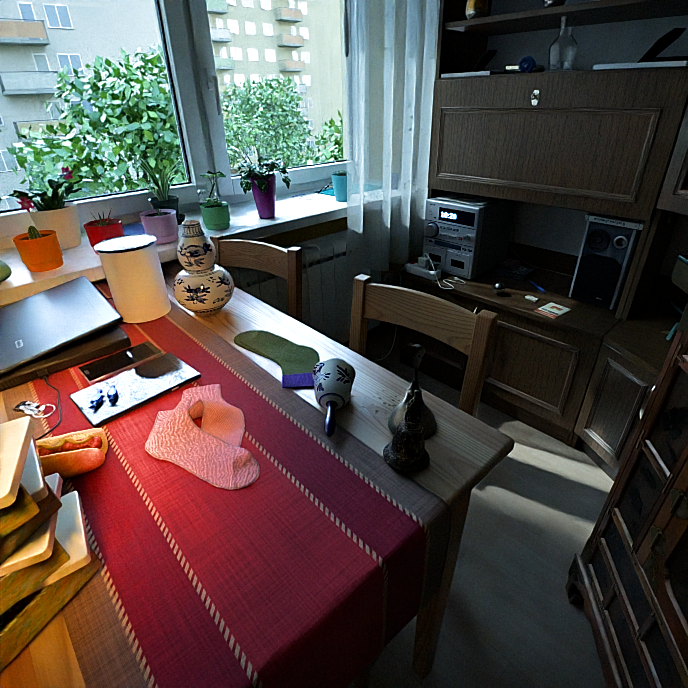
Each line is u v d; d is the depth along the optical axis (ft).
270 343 2.864
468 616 3.583
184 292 3.077
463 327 2.603
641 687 2.534
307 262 5.876
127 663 1.218
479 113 5.063
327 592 1.393
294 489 1.787
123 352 2.765
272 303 5.701
